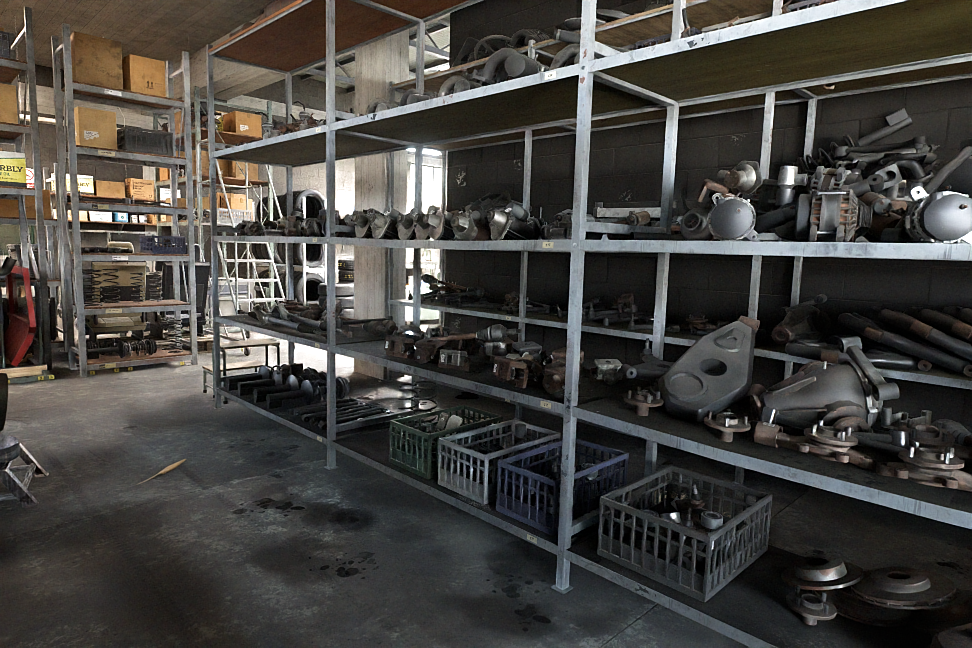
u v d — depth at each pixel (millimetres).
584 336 4804
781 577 2048
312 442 3802
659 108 2484
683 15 2115
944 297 3153
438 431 2835
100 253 5416
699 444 1801
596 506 2487
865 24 1568
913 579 1790
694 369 2136
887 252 1434
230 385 4331
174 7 6758
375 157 5498
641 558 2026
